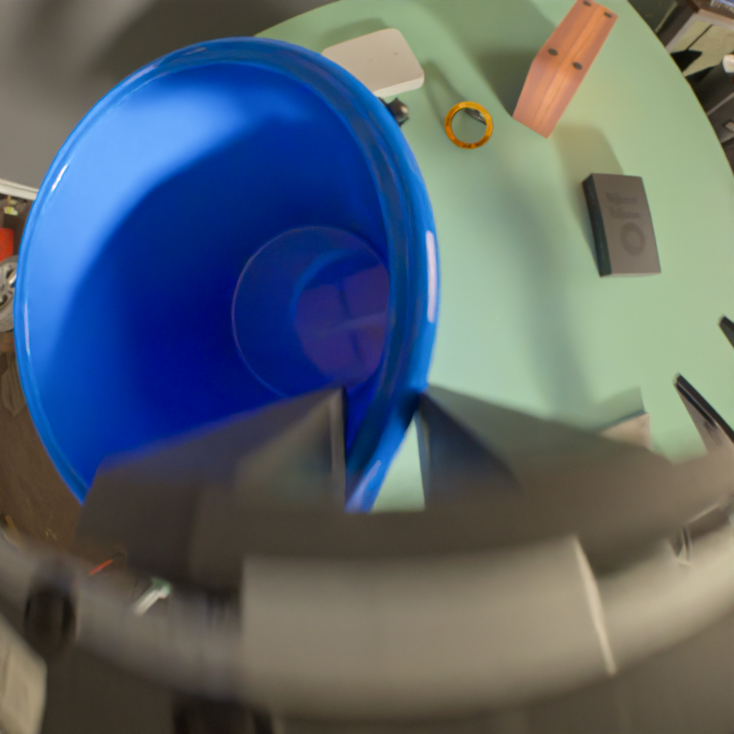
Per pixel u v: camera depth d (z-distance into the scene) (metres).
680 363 0.298
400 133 0.091
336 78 0.089
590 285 0.314
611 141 0.281
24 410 1.937
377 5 0.303
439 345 0.356
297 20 0.327
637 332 0.308
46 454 1.918
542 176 0.308
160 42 0.279
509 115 0.303
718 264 0.267
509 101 0.300
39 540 2.280
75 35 0.184
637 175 0.280
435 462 0.072
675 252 0.283
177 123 0.148
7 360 1.942
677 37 0.298
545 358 0.335
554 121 0.257
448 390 0.090
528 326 0.335
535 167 0.308
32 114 0.255
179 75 0.108
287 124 0.149
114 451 0.180
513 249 0.327
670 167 0.265
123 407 0.211
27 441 1.991
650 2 0.409
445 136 0.323
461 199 0.331
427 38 0.303
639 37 0.229
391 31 0.291
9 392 1.981
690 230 0.272
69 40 0.185
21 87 0.197
